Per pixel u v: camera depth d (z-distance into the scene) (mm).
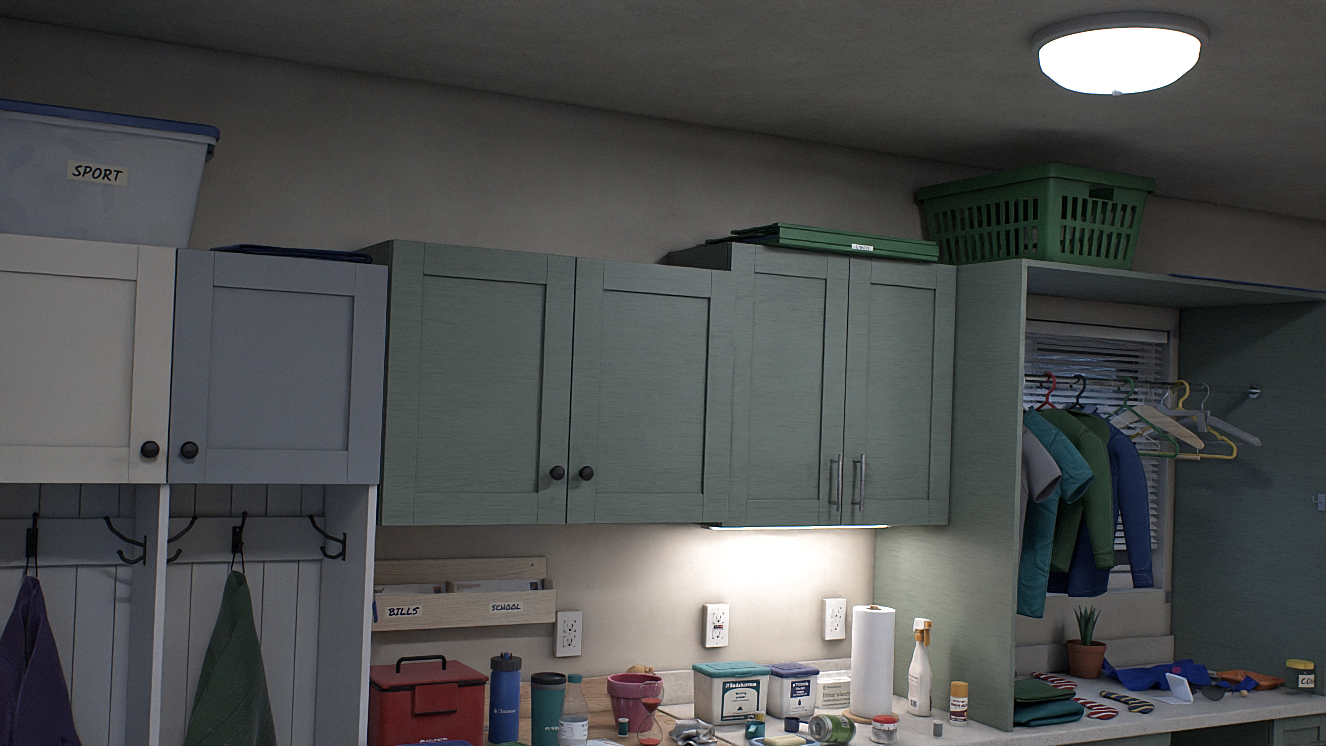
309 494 3125
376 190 3216
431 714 2934
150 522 2718
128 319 2580
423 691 2916
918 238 4015
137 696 2781
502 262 2964
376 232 3216
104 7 2726
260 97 3085
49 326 2513
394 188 3238
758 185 3741
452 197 3309
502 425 2973
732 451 3313
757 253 3349
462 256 2919
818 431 3448
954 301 3656
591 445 3070
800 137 3765
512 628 3386
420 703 2913
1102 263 3623
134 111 2954
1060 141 3690
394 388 2846
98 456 2547
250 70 3074
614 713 3291
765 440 3370
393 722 2891
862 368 3506
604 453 3095
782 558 3781
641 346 3141
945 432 3641
